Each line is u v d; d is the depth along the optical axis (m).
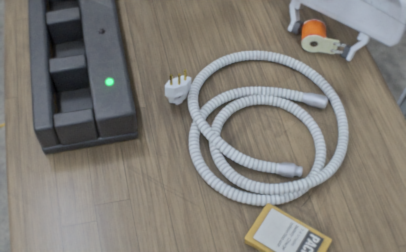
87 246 0.567
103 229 0.579
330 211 0.604
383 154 0.651
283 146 0.651
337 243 0.583
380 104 0.695
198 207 0.600
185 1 0.784
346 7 0.682
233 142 0.650
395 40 0.662
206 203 0.603
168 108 0.674
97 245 0.568
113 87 0.611
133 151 0.636
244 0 0.792
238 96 0.680
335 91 0.703
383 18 0.662
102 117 0.588
